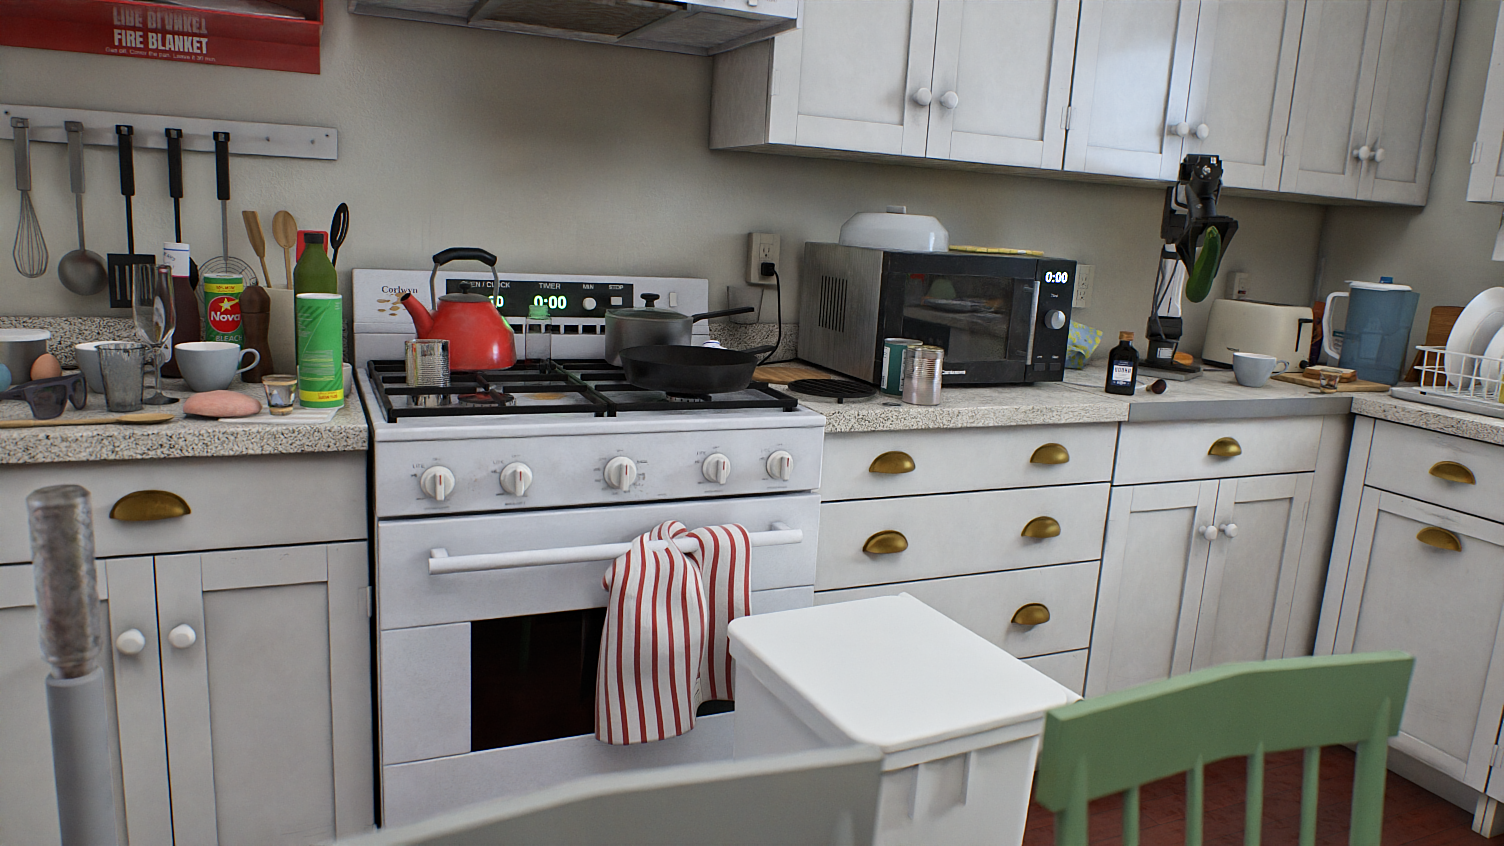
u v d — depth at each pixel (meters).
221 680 1.547
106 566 1.444
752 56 2.071
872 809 0.713
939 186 2.571
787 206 2.412
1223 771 2.451
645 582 1.619
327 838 1.665
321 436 1.506
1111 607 2.285
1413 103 2.775
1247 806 0.899
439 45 2.030
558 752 1.718
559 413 1.756
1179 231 2.458
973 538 2.083
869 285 2.127
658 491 1.705
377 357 2.021
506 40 2.080
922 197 2.558
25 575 1.404
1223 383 2.537
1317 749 0.919
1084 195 2.764
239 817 1.600
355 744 1.645
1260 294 3.119
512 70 2.097
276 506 1.522
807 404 1.913
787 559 1.826
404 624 1.566
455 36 2.039
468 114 2.080
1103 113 2.348
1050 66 2.257
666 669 1.636
